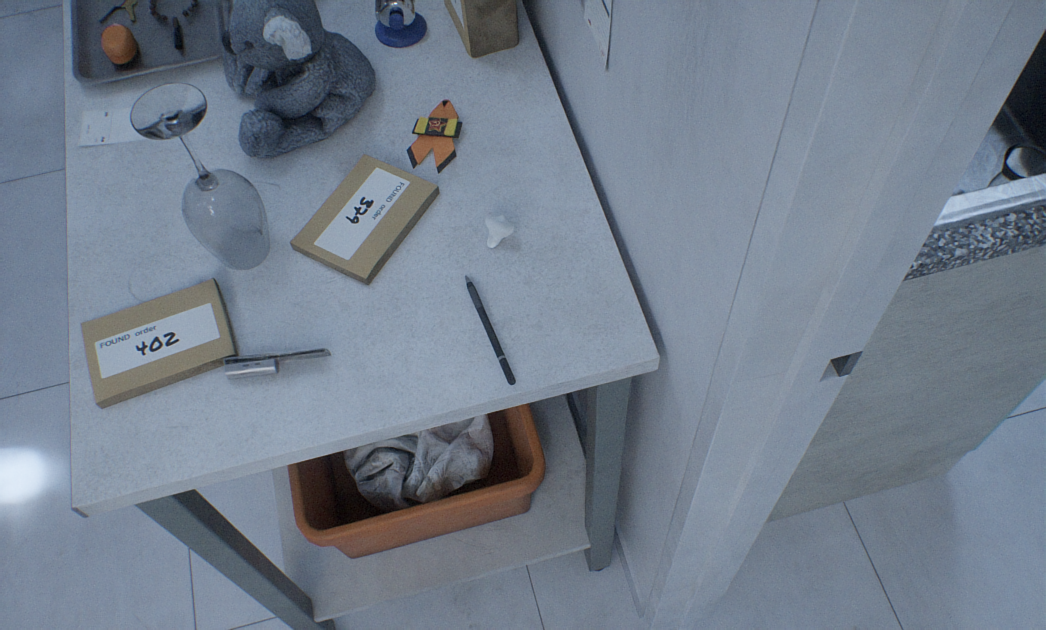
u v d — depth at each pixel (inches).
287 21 38.08
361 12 48.63
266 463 36.63
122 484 35.89
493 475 63.95
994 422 62.27
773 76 21.27
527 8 50.36
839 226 23.71
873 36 17.84
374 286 40.02
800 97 20.17
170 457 36.38
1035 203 39.76
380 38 47.29
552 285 39.70
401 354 38.29
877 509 69.63
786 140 21.45
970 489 70.13
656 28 28.92
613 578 67.81
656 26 28.86
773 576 67.44
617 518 66.62
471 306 39.32
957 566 67.30
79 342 39.18
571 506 62.91
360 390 37.53
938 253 38.82
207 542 43.94
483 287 39.78
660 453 45.32
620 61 34.13
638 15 30.45
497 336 38.54
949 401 55.85
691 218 30.36
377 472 63.83
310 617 58.98
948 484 70.39
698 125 27.31
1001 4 17.29
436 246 40.95
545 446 65.17
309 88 41.88
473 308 39.27
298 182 43.07
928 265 38.81
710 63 25.04
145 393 37.84
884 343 45.37
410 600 67.58
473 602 67.34
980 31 17.80
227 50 40.85
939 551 67.89
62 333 80.18
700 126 27.16
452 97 45.37
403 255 40.78
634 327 38.51
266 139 42.19
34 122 92.73
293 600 55.53
